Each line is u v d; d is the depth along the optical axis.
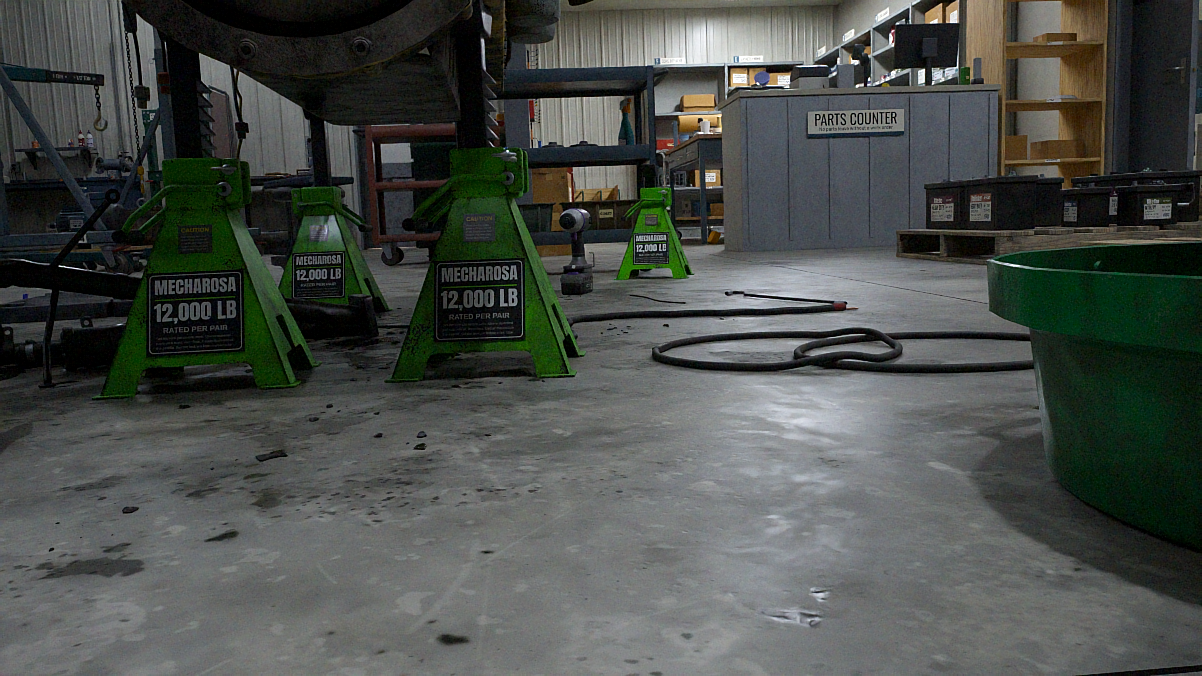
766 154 5.727
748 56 10.487
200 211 1.405
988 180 3.744
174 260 1.388
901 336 1.631
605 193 10.989
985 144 5.824
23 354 1.709
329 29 1.273
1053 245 3.507
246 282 1.396
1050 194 4.107
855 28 10.388
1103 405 0.639
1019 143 6.042
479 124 1.434
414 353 1.397
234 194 1.410
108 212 6.242
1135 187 3.592
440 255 1.420
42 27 10.332
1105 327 0.588
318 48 1.212
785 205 5.776
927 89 5.740
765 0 10.577
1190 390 0.569
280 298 1.535
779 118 5.705
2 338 1.657
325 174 2.448
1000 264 0.721
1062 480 0.721
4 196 5.672
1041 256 0.899
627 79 3.899
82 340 1.626
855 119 5.730
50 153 5.618
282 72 1.211
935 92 5.758
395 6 1.279
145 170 10.608
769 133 5.712
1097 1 5.859
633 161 4.443
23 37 10.312
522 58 5.521
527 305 1.399
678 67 10.483
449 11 1.225
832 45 11.005
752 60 10.496
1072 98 6.014
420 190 6.087
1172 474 0.593
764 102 5.686
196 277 1.387
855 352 1.366
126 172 10.597
